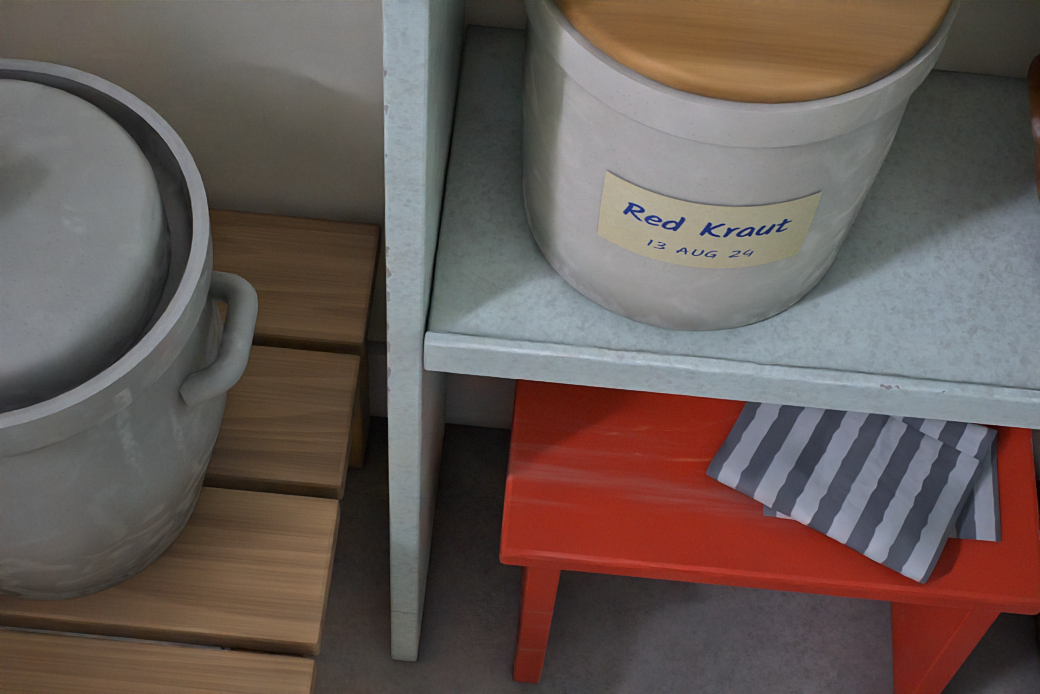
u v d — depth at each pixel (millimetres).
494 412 1400
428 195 833
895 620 1337
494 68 1019
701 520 1126
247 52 1076
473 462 1404
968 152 1005
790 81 751
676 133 776
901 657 1306
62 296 831
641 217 843
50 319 825
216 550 1070
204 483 1109
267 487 1107
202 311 928
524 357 913
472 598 1343
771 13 769
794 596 1358
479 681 1309
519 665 1281
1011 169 1000
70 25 1068
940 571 1116
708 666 1325
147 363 845
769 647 1335
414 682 1306
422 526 1161
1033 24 1000
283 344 1161
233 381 915
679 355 925
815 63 757
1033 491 1150
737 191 814
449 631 1328
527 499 1127
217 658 1035
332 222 1200
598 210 861
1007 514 1140
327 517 1086
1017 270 964
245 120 1133
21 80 907
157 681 1026
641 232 854
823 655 1334
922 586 1110
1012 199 989
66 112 888
